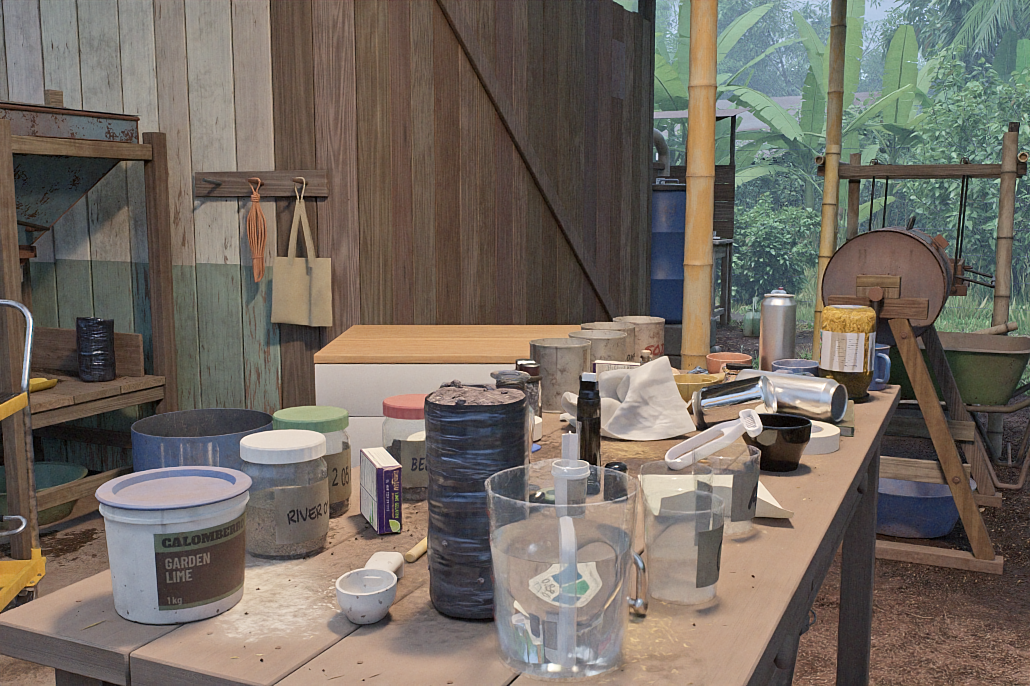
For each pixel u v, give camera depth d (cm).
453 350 251.0
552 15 474.3
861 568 193.9
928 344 394.1
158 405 386.6
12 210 319.2
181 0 373.9
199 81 375.2
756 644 81.1
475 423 82.2
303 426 110.8
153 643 81.2
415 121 369.1
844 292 344.8
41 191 353.2
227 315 383.5
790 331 193.6
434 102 381.4
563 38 487.8
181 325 393.4
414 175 370.7
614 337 178.5
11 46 411.7
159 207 375.2
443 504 83.9
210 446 329.8
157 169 373.2
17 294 322.6
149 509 82.0
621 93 565.5
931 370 418.7
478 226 419.6
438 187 387.0
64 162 351.8
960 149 1118.3
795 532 108.6
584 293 533.0
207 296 386.3
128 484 89.9
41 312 423.6
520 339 271.6
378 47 343.7
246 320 380.1
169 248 381.0
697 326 349.1
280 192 364.0
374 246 353.2
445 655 79.1
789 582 94.3
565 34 489.7
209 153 377.4
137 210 395.2
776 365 185.4
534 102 462.0
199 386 393.7
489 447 82.6
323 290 355.8
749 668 77.0
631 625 84.7
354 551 102.6
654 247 643.0
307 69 355.4
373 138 348.0
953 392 392.6
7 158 316.5
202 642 81.4
